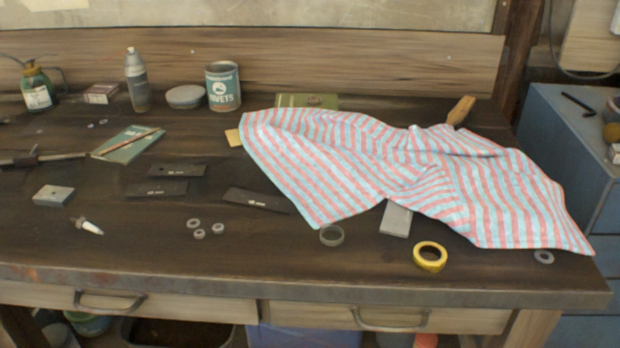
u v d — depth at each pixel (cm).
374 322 78.5
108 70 122.1
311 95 119.7
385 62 115.8
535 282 65.9
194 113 112.9
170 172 89.7
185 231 75.8
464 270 68.2
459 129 105.8
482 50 111.9
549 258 69.6
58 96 117.6
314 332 119.5
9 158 95.6
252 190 85.7
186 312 80.5
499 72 119.9
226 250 72.1
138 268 68.6
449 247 72.5
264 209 80.5
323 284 66.1
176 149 98.2
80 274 68.7
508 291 64.6
